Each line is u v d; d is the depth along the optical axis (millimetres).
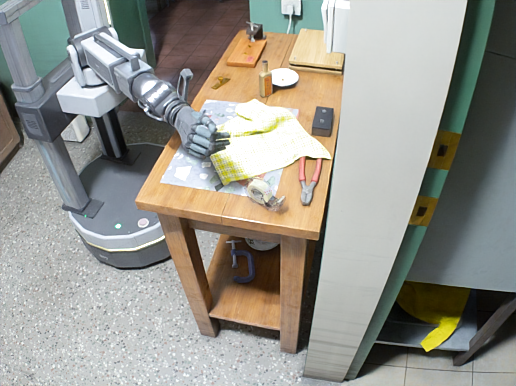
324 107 1188
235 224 973
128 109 2723
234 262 1588
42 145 1491
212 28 3544
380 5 476
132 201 1801
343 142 652
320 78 1352
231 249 1654
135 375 1498
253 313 1458
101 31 1299
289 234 953
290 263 1092
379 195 716
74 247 1941
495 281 991
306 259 1114
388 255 831
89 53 1209
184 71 923
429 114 574
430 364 1481
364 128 623
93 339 1602
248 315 1452
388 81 554
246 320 1439
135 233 1680
